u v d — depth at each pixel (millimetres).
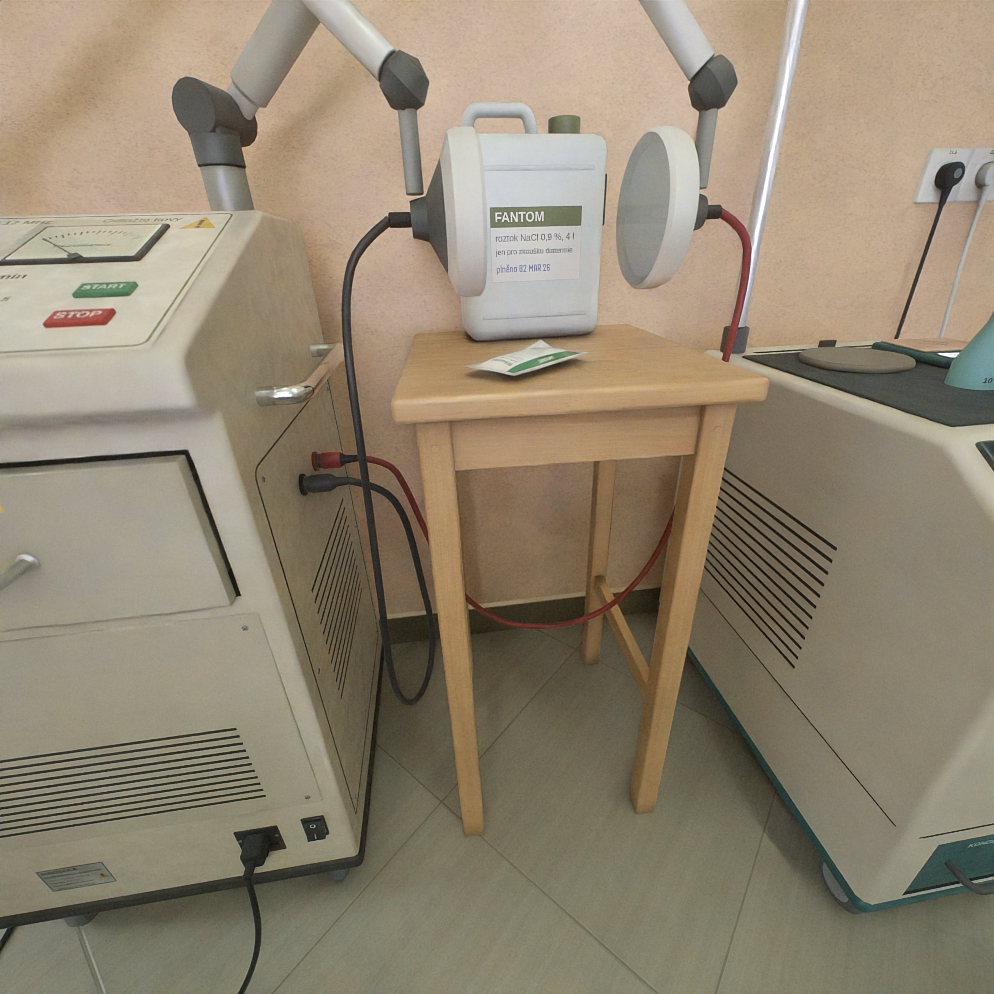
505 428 474
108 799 531
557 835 785
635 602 1230
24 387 310
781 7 725
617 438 492
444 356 593
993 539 412
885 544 515
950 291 973
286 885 734
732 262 886
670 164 434
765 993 613
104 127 678
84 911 618
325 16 403
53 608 398
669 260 474
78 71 649
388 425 934
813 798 661
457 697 631
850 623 571
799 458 628
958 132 840
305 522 555
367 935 677
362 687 779
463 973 638
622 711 990
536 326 671
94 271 393
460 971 640
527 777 872
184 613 439
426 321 857
